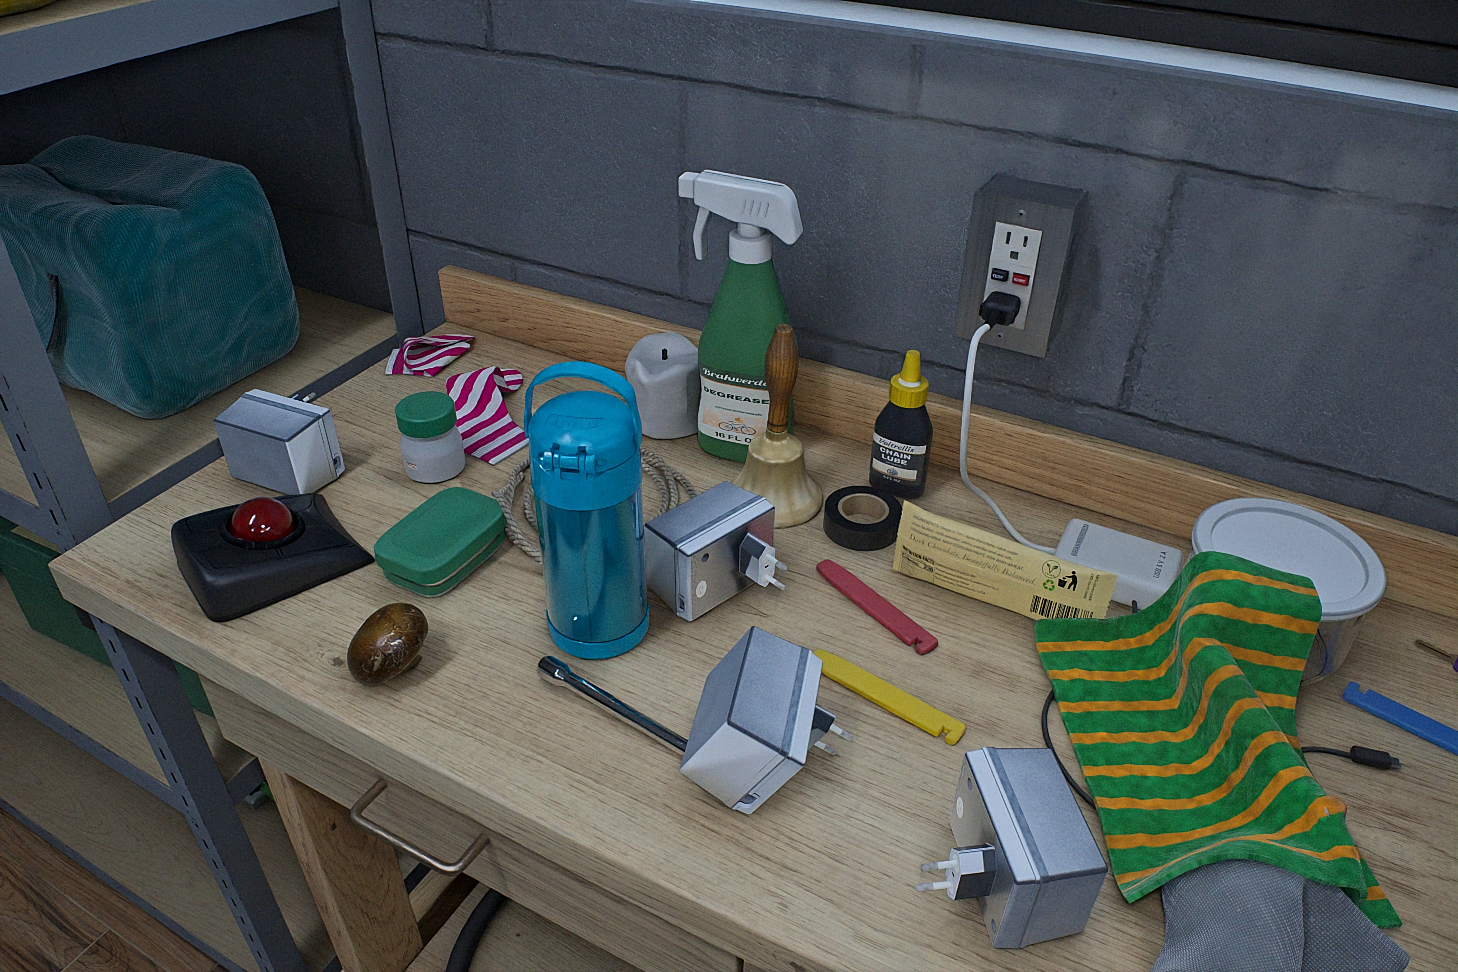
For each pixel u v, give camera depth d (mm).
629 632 719
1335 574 688
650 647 732
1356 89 660
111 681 1231
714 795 613
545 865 706
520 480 887
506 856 728
